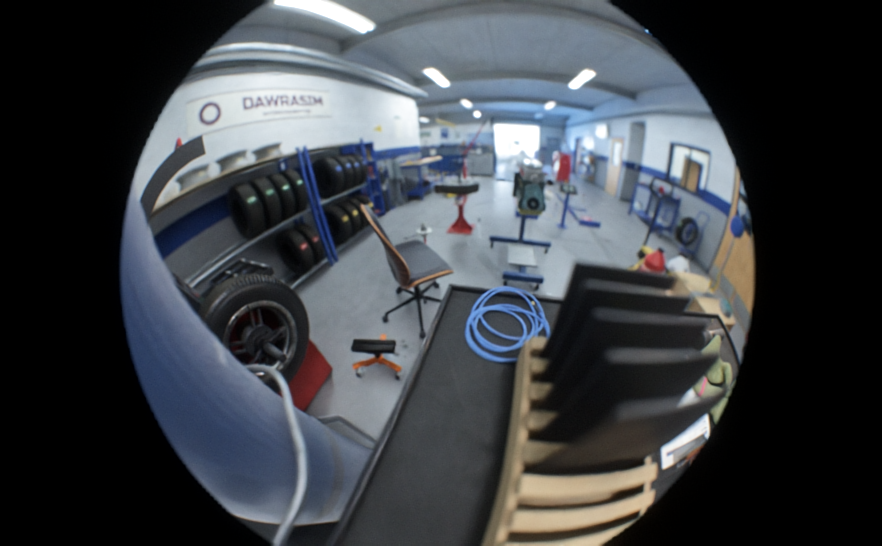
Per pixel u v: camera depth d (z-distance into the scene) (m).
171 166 0.165
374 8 1.232
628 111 3.363
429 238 2.949
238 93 1.029
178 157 0.175
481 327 0.343
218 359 0.112
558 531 0.073
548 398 0.156
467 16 1.410
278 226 1.694
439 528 0.108
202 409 0.065
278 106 1.577
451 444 0.192
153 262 0.058
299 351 0.810
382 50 2.546
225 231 1.421
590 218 3.230
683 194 2.093
